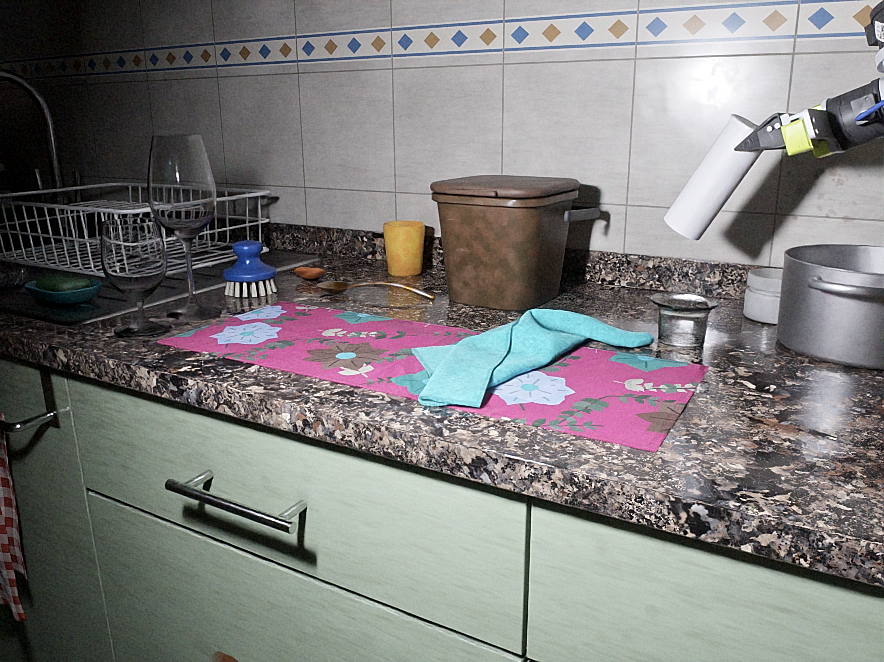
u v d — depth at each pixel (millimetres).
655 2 963
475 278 960
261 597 782
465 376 694
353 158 1269
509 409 637
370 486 659
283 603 766
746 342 818
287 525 665
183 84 1427
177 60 1419
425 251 1238
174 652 901
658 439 576
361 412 635
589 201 1077
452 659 663
